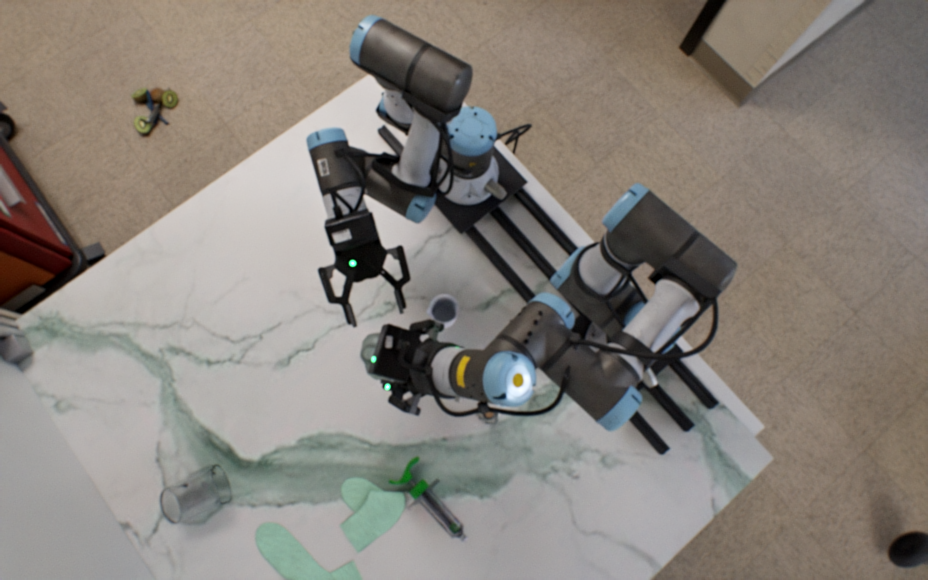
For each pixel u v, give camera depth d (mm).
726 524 1769
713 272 754
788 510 1782
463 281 1218
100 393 1151
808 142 2100
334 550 1085
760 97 2144
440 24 2205
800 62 2184
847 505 1788
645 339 739
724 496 1117
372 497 1094
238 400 1151
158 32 2182
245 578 1070
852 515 1780
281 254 1228
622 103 2129
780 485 1800
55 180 2026
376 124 1308
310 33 2188
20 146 2057
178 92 2119
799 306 1945
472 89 2136
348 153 900
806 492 1796
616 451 1136
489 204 1234
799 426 1846
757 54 1938
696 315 737
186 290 1206
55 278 1746
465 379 716
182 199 2013
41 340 1176
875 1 2256
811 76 2169
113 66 2143
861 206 2039
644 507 1110
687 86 2151
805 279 1969
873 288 1964
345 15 2210
